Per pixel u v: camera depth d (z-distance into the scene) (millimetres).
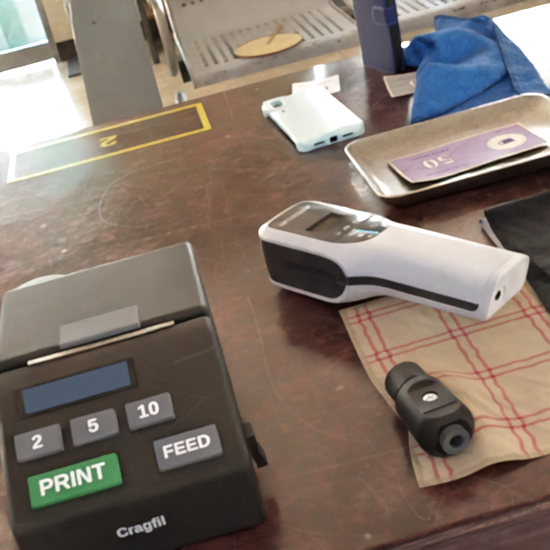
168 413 555
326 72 1250
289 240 750
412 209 872
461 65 1066
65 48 4983
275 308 774
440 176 904
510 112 997
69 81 4673
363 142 989
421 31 4202
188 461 539
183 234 926
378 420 628
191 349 579
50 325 625
